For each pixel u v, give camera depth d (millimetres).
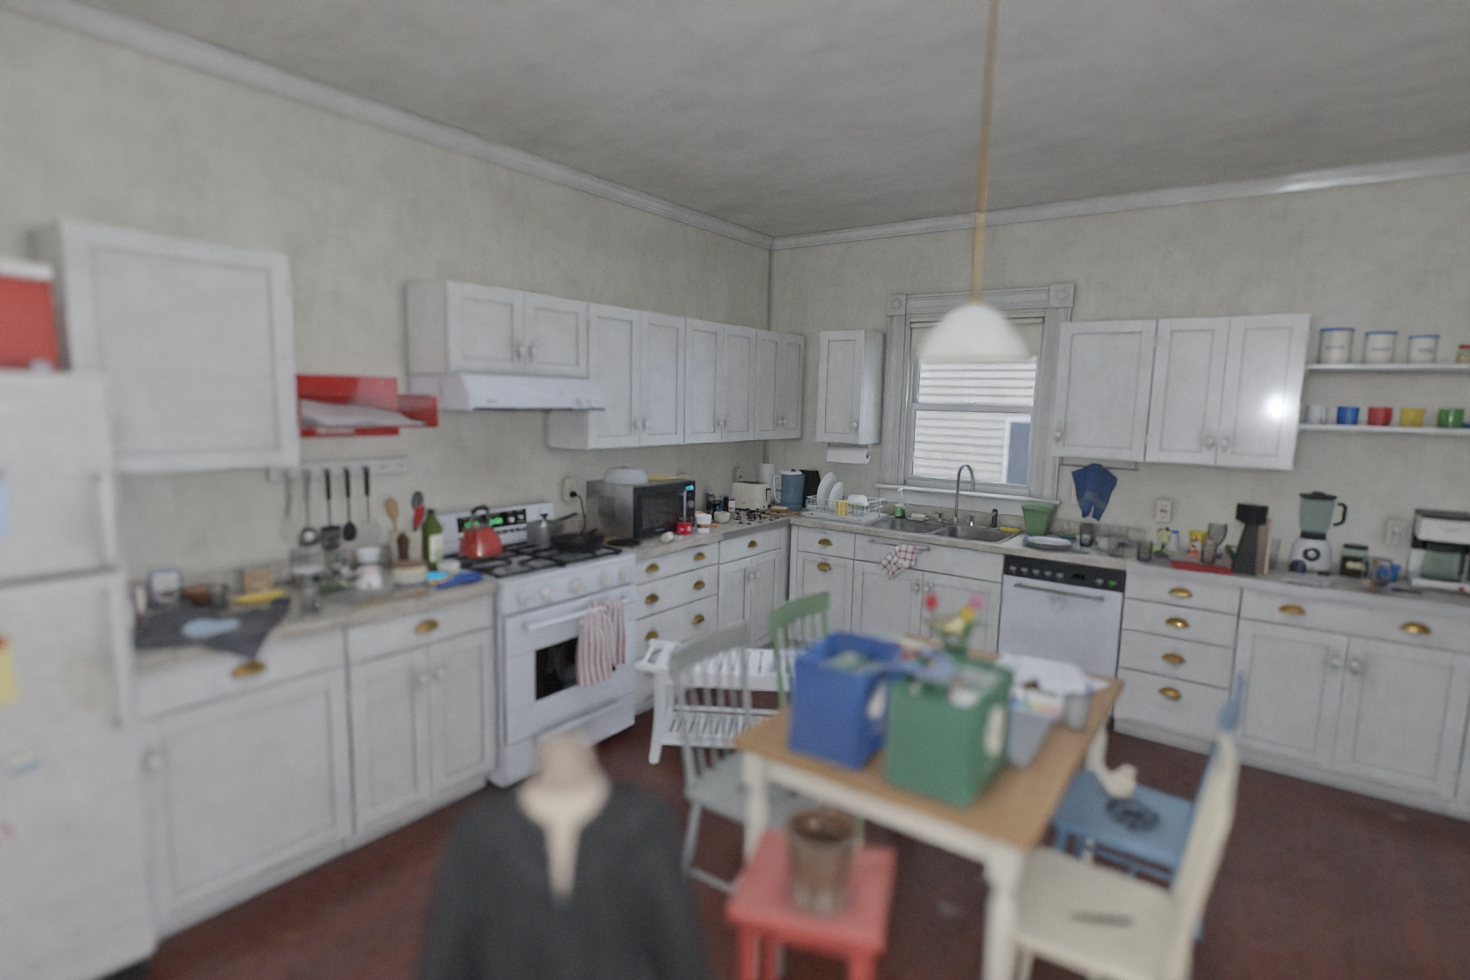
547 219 3806
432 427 3396
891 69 2603
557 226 3861
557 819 1259
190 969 2155
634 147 3488
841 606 4692
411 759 2815
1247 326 3563
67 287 2098
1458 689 3036
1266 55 2433
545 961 1211
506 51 2538
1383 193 3477
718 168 3776
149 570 2544
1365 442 3595
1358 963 2291
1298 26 2245
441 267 3358
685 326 4274
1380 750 3205
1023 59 2504
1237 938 2386
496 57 2585
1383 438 3555
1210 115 2941
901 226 4813
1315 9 2148
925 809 1729
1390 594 3178
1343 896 2607
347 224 3009
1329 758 3304
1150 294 4065
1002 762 1903
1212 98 2780
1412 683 3124
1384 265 3498
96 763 1920
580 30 2379
